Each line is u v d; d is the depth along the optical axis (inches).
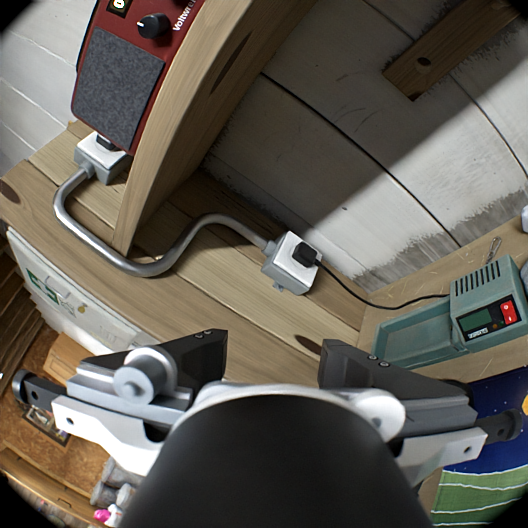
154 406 3.01
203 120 14.27
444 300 17.37
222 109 16.17
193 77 8.19
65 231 16.77
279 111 18.84
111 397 3.01
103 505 99.41
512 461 8.12
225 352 6.24
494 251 17.34
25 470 86.47
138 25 8.07
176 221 21.51
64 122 25.28
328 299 25.74
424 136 16.53
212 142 21.82
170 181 18.02
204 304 19.96
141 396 2.84
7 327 87.64
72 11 15.23
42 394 2.94
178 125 9.77
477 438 2.68
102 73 10.42
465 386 13.10
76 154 18.02
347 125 18.00
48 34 17.17
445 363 16.18
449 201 19.02
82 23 16.17
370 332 24.84
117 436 2.48
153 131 10.24
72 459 116.16
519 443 8.49
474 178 16.99
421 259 23.72
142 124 12.14
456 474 10.17
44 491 79.42
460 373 14.69
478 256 18.88
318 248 26.98
